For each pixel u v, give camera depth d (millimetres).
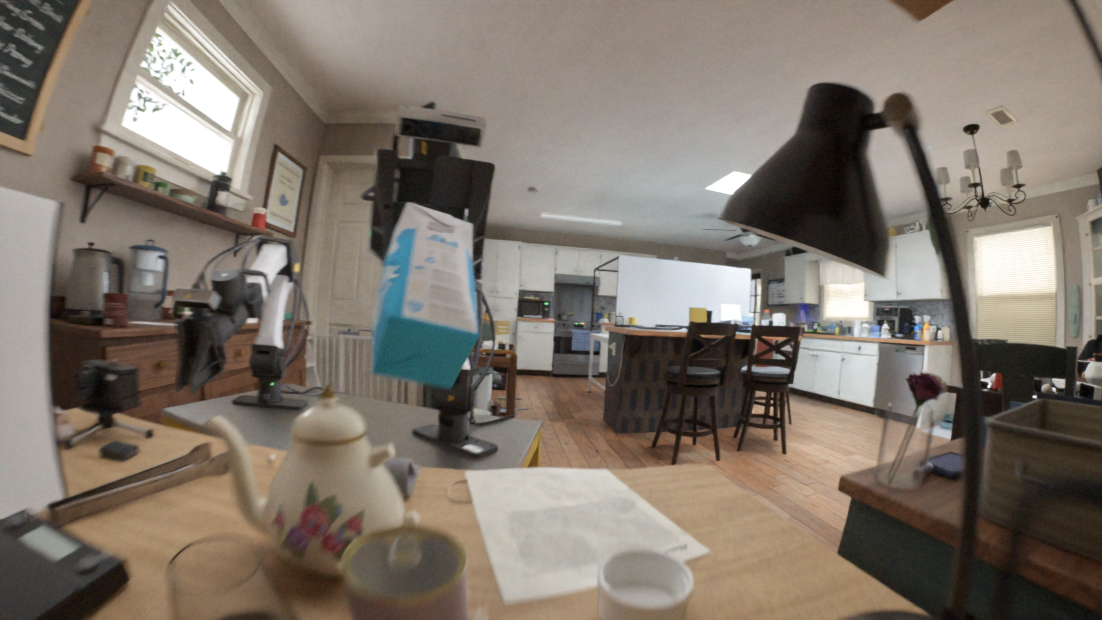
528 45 1771
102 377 318
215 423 238
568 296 6582
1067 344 1649
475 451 675
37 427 153
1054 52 740
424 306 205
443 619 156
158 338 781
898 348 3174
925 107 1605
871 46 1308
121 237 842
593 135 2844
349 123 2425
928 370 2807
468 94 2279
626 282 3722
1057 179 1648
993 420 236
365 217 2540
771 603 235
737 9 1336
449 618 160
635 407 3133
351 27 1510
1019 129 1376
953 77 1265
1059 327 1731
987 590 175
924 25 1040
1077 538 120
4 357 124
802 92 1859
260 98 1550
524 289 6147
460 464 628
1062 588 106
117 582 124
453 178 356
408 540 200
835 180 183
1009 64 976
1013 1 666
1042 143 1372
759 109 2152
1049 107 1061
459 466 618
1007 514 196
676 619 214
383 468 295
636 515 408
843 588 234
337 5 1333
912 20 1046
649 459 2502
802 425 3261
